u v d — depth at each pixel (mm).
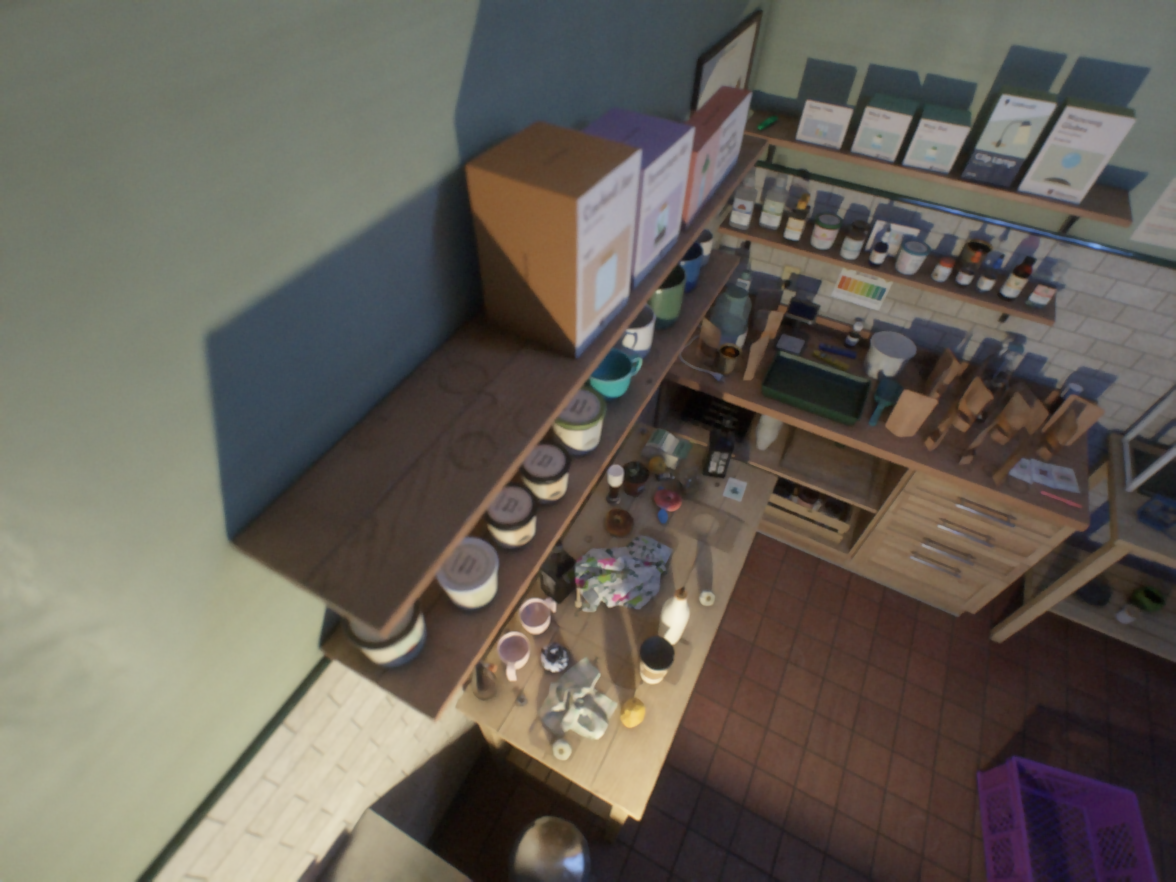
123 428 564
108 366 531
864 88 1977
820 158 2185
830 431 2258
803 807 2233
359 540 735
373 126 693
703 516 2016
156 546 645
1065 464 2178
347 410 839
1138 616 2367
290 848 1163
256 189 594
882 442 2226
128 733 705
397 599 686
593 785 1487
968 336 2367
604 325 1008
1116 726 2447
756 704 2471
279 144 598
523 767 2029
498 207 830
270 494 767
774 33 1991
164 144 504
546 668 1655
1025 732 2424
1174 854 2162
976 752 2371
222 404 652
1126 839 2038
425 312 914
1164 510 1995
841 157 1948
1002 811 2239
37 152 432
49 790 638
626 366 1370
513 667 1593
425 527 750
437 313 943
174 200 528
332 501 772
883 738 2397
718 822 2195
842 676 2555
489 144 899
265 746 960
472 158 876
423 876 1343
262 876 1106
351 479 795
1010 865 2012
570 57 1006
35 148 430
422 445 836
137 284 527
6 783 592
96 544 583
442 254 898
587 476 1235
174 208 531
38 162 434
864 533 2602
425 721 1563
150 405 580
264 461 737
